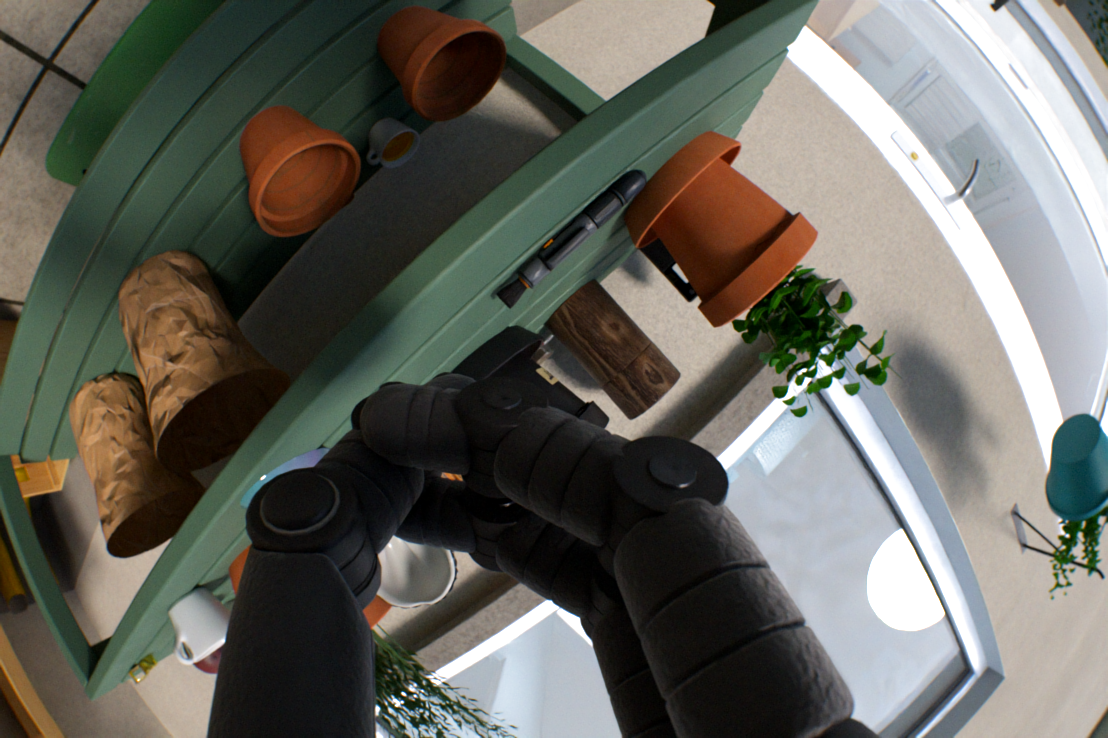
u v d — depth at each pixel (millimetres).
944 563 575
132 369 452
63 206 399
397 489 98
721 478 76
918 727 549
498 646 643
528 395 101
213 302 404
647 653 56
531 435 89
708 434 524
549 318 495
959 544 515
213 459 438
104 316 361
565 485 82
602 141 189
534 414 93
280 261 588
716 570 56
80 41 238
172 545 196
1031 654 425
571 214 254
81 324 321
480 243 191
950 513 510
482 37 390
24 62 170
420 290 191
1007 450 501
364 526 84
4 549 409
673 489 73
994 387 513
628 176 250
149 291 350
